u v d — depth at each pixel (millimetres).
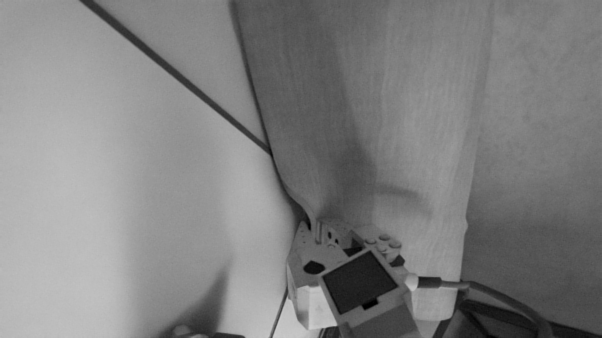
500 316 1176
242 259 189
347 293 104
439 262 178
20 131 102
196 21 123
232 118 148
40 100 102
